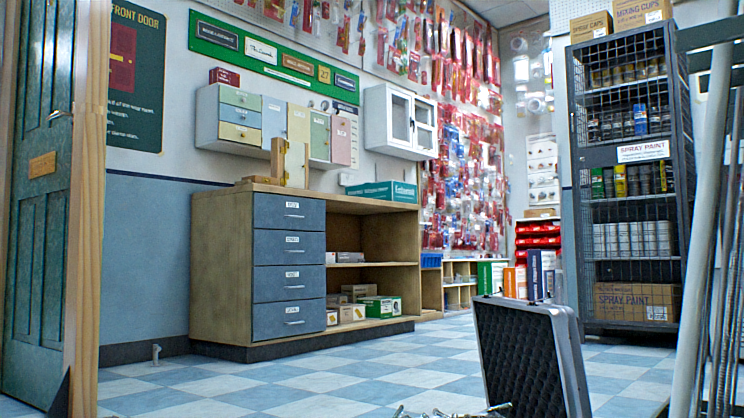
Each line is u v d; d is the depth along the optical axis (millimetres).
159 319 2795
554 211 5634
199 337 2850
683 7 3186
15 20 2184
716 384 910
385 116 4120
